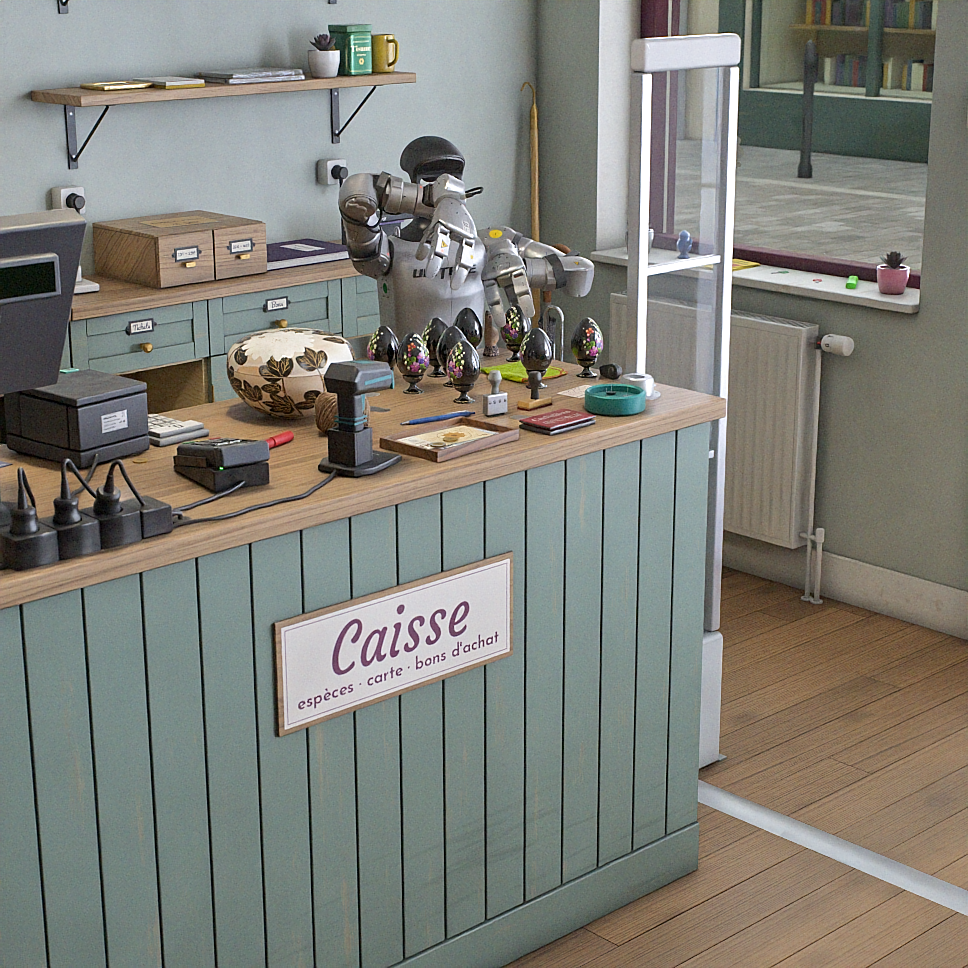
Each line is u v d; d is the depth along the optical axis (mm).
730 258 3720
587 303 5481
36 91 4346
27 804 2500
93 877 2599
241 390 3135
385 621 2870
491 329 3625
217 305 4409
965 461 4629
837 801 3842
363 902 2973
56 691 2494
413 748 2978
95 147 4511
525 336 3367
